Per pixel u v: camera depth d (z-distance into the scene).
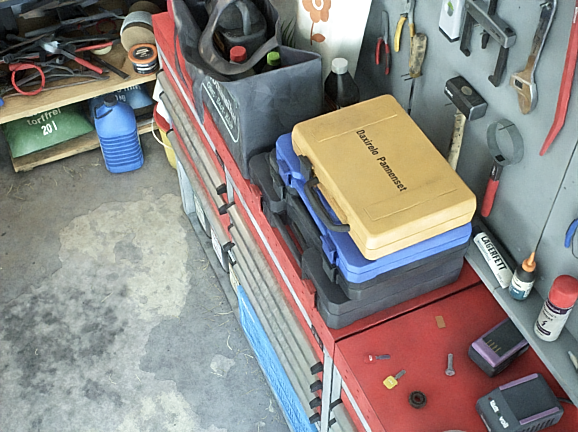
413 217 1.505
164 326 2.777
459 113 1.639
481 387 1.604
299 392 2.089
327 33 1.917
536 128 1.476
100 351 2.716
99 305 2.838
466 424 1.553
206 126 2.193
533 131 1.488
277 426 2.532
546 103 1.423
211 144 2.209
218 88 2.082
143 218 3.099
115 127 3.077
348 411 1.759
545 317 1.537
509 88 1.516
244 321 2.715
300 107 1.889
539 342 1.579
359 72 2.120
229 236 2.406
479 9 1.485
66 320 2.798
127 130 3.094
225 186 2.205
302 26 1.987
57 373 2.662
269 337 2.203
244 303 2.571
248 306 2.547
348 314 1.663
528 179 1.556
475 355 1.620
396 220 1.501
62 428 2.534
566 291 1.464
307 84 1.839
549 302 1.505
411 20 1.767
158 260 2.967
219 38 2.026
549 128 1.439
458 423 1.554
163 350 2.715
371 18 1.974
